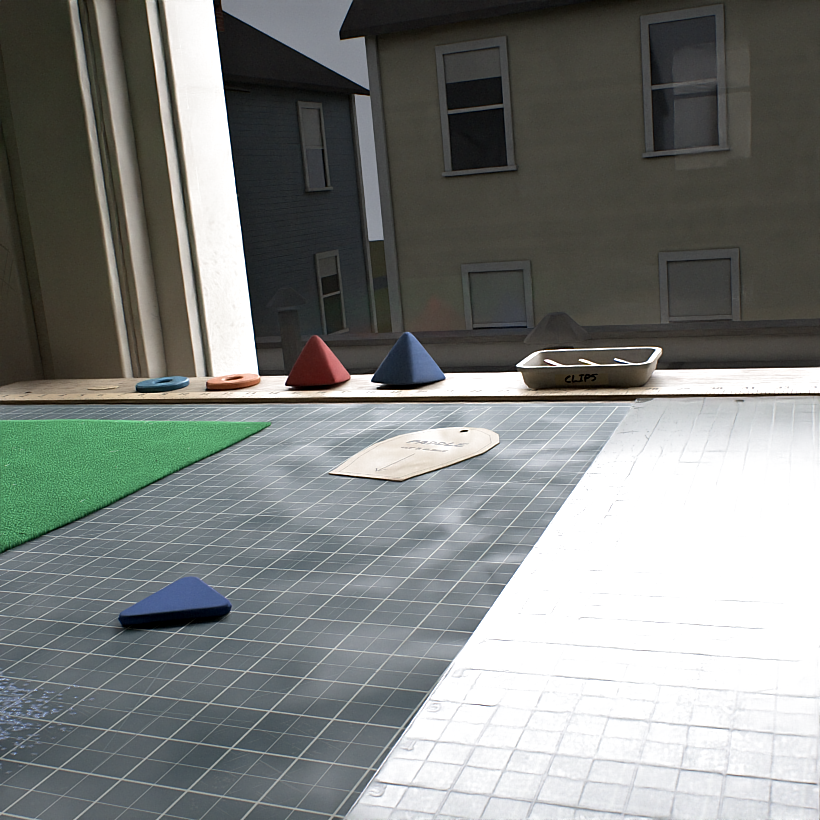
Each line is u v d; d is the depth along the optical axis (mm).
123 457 760
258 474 689
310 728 353
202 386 1065
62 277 1209
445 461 675
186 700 381
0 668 423
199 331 1251
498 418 787
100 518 621
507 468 649
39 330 1263
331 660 403
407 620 434
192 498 646
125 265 1198
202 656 417
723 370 905
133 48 1176
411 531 546
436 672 385
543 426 749
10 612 484
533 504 573
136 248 1201
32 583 520
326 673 392
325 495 626
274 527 574
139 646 432
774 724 323
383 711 360
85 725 369
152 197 1211
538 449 687
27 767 344
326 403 920
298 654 411
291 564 513
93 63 1151
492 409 820
